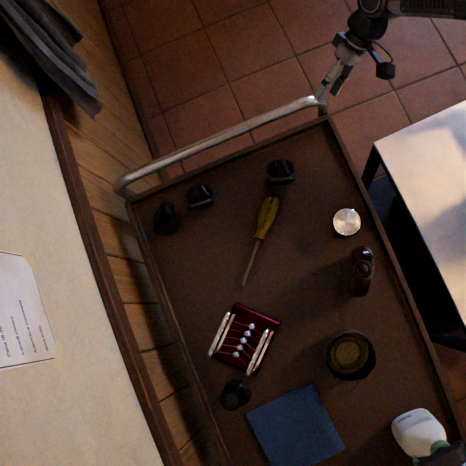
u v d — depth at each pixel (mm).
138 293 1143
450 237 1155
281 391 1045
